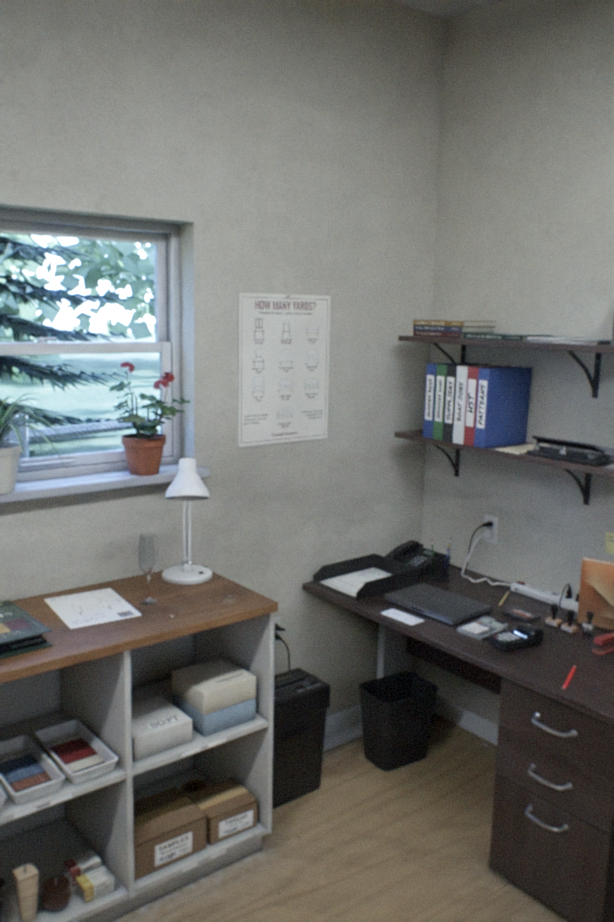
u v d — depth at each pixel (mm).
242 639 2765
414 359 3557
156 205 2696
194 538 2986
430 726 3369
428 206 3471
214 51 2743
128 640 2290
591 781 2361
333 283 3212
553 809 2475
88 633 2331
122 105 2573
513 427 3171
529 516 3281
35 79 2398
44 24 2391
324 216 3134
